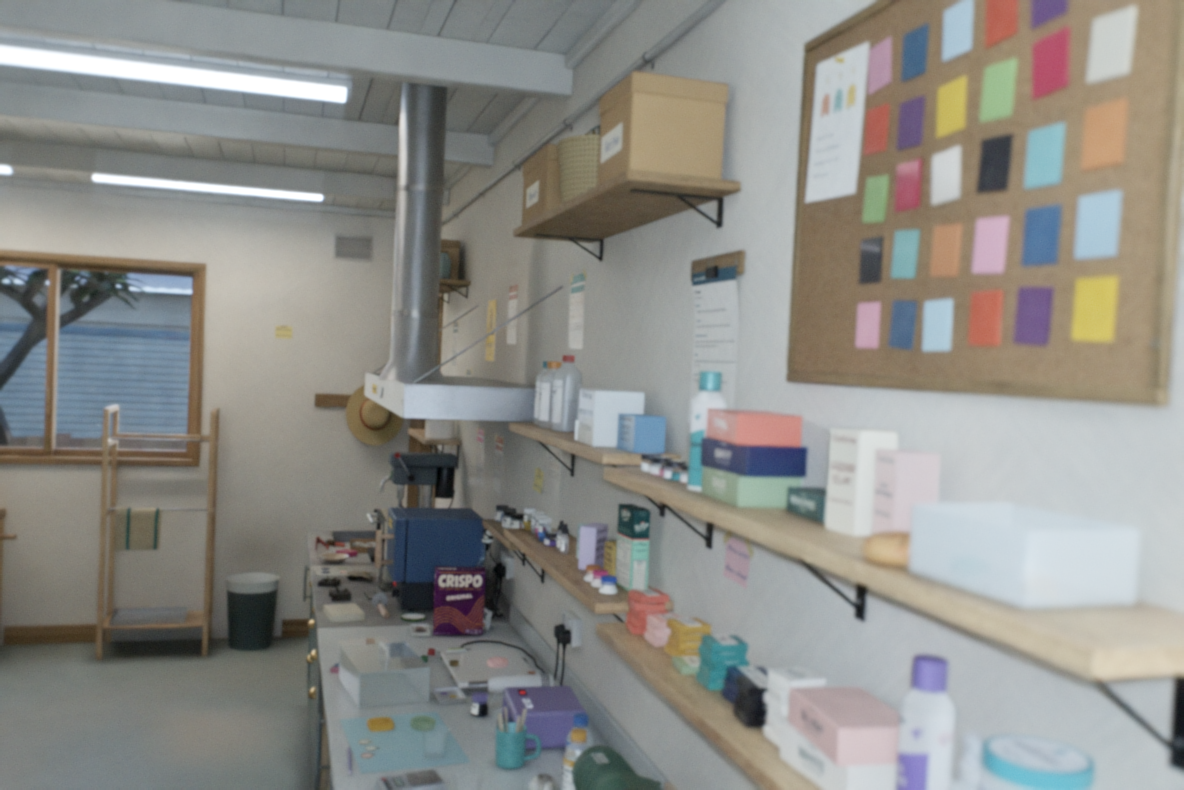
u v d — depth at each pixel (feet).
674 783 6.799
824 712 4.080
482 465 13.709
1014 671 3.712
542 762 7.570
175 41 8.906
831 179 5.018
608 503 8.386
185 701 17.033
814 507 4.533
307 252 20.935
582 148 7.322
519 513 10.680
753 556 5.788
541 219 7.880
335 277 21.115
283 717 16.509
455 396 9.582
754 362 5.865
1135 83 3.227
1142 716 3.159
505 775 7.301
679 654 5.746
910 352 4.339
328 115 12.975
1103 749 3.302
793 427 4.928
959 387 3.989
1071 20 3.504
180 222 20.226
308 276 20.963
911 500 3.972
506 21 9.042
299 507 21.128
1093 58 3.381
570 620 9.018
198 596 20.650
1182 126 3.052
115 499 19.996
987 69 3.898
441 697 8.876
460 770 7.351
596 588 7.190
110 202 19.852
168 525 20.426
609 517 8.347
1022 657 3.675
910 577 3.357
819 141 5.146
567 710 7.857
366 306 21.320
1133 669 2.572
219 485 20.664
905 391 4.427
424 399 9.502
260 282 20.704
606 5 8.519
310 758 14.903
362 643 10.438
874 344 4.580
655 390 7.416
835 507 4.276
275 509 20.994
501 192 13.145
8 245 19.388
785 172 5.579
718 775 6.135
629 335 8.024
